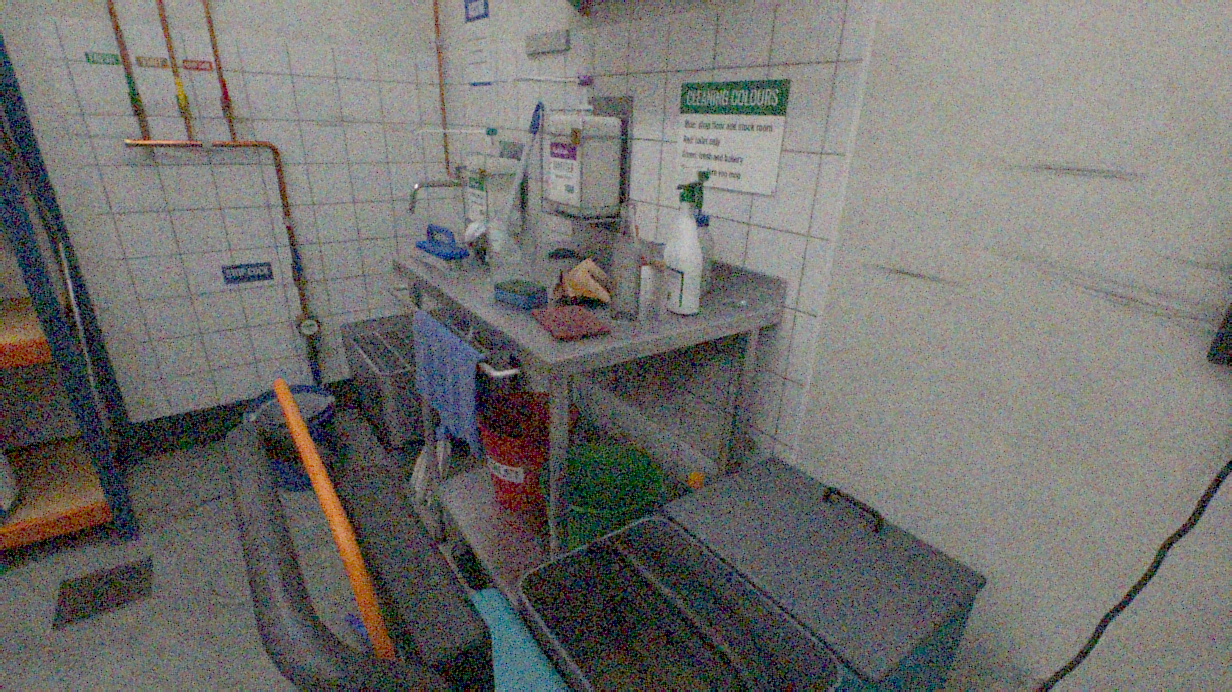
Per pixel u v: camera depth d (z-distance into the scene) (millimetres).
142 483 2022
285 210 2122
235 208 2075
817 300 1115
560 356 894
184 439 2222
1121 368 758
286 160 2118
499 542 1510
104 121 1801
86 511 1674
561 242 1710
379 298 2484
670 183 1383
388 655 341
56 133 1748
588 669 977
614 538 924
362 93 2189
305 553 1733
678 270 1078
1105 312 760
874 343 1037
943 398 956
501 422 1732
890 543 935
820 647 736
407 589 421
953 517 983
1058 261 790
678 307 1101
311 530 1828
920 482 1019
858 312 1050
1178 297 699
